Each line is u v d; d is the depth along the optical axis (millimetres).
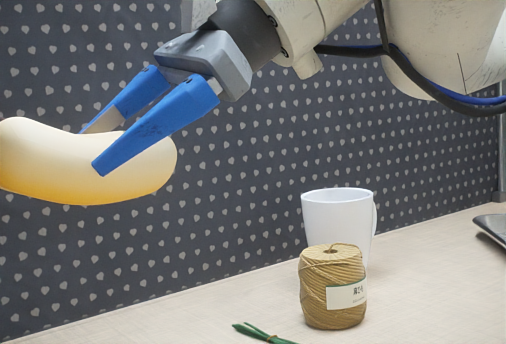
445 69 431
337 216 732
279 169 865
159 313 724
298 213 890
